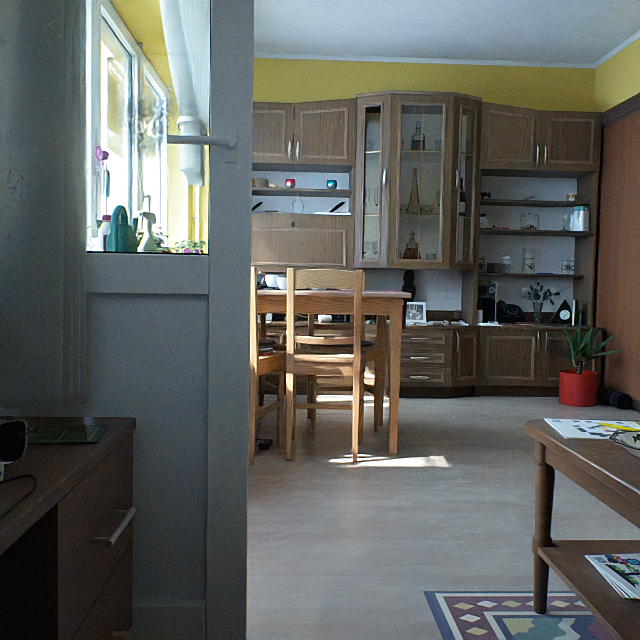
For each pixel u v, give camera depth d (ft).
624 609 4.281
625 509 3.989
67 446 3.582
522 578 6.061
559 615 5.350
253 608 5.414
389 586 5.852
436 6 13.803
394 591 5.759
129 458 4.265
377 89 17.034
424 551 6.634
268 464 9.690
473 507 7.975
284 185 17.020
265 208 17.031
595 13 14.010
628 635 3.961
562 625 5.192
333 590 5.757
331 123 15.838
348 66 16.974
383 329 12.302
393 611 5.407
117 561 4.007
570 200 16.865
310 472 9.321
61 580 3.023
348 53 16.722
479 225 16.170
